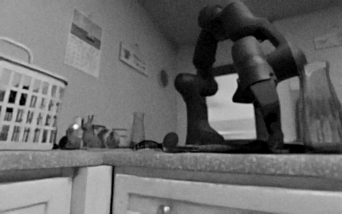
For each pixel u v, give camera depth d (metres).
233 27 0.687
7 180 0.367
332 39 1.912
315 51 1.977
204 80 0.967
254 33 0.652
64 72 1.148
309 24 2.057
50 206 0.417
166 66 2.433
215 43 0.919
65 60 1.156
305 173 0.326
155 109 2.080
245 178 0.391
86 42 1.313
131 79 1.747
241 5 0.714
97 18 1.436
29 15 0.989
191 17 2.209
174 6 2.039
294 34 2.110
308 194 0.321
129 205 0.492
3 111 0.422
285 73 0.533
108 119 1.439
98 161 0.529
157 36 2.292
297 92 1.981
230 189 0.382
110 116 1.461
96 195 0.492
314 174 0.320
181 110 2.581
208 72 0.954
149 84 2.020
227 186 0.386
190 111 0.938
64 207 0.446
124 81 1.654
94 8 1.417
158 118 2.119
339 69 1.845
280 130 0.408
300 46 2.056
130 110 1.689
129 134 1.643
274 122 0.410
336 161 0.310
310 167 0.325
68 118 1.142
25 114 0.465
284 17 2.171
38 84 1.002
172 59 2.624
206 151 0.525
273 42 0.588
